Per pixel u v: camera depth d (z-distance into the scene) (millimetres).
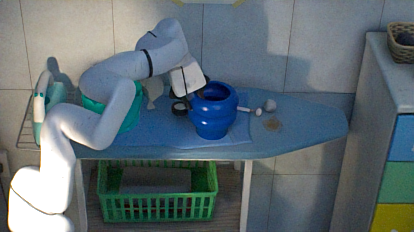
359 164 2515
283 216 2970
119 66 1823
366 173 2421
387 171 2221
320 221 2994
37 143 2246
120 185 2559
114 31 2411
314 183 2861
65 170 1745
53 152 1727
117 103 1732
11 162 2751
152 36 1984
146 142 2258
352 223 2607
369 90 2393
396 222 2360
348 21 2412
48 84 2390
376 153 2302
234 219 2517
